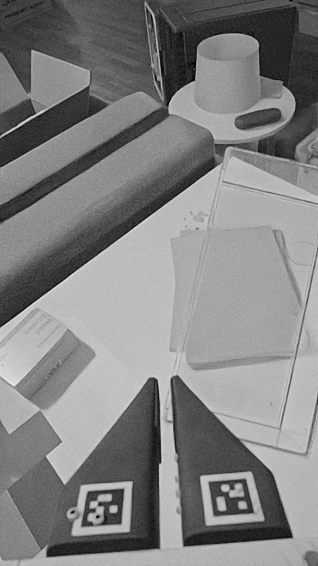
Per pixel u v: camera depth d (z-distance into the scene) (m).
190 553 0.110
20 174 0.727
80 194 0.739
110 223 0.742
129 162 0.785
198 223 0.699
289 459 0.455
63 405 0.518
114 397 0.519
